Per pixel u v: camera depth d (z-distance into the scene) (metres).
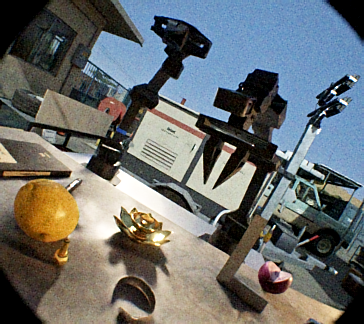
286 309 0.345
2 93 2.269
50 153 0.460
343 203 8.819
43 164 0.385
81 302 0.179
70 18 2.631
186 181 2.050
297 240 2.131
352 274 3.344
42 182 0.204
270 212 2.317
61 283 0.186
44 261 0.199
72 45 2.962
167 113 2.061
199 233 0.817
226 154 1.956
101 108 2.801
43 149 0.458
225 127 0.339
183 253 0.380
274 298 0.369
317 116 2.215
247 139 0.344
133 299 0.218
